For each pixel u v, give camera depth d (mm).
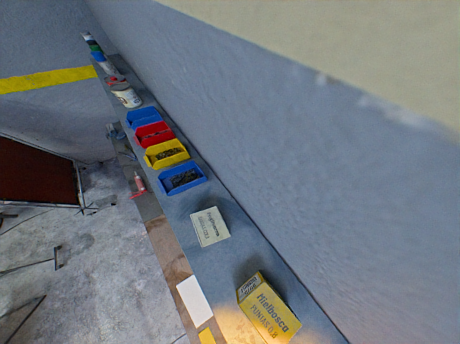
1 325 1430
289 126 92
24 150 1569
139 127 637
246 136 152
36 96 1375
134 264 1714
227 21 84
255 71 89
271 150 127
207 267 412
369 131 58
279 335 296
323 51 55
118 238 1868
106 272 1670
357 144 64
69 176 1896
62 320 1452
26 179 1400
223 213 497
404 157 53
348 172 76
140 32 260
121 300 1537
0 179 1216
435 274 70
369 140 59
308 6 51
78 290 1580
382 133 54
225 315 358
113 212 2053
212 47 110
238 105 129
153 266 1704
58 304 1517
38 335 1394
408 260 78
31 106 1425
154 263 1720
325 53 55
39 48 1127
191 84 198
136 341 1376
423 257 70
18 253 1770
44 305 1512
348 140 67
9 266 1697
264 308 319
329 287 221
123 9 264
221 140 237
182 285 966
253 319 309
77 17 1077
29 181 1411
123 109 820
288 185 139
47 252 1778
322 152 83
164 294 1565
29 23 1010
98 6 543
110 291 1577
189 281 978
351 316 215
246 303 323
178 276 997
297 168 111
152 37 219
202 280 396
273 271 408
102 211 2060
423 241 65
